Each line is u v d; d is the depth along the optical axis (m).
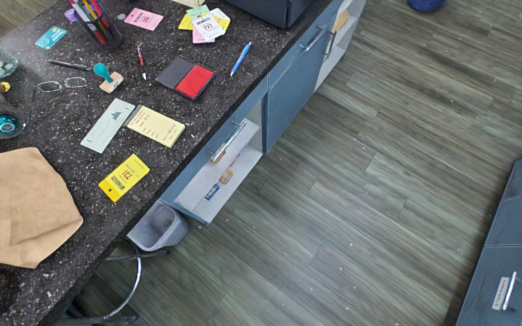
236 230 1.451
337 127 1.698
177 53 0.745
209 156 0.815
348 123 1.709
